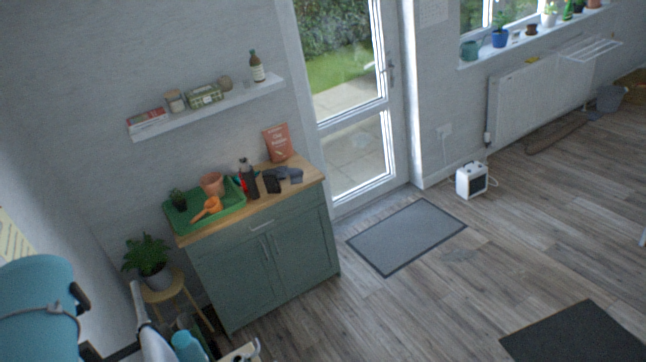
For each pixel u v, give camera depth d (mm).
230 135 2361
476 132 3448
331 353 2325
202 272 2173
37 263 806
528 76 3269
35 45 1747
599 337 2128
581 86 3703
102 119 1995
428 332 2329
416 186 3447
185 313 2263
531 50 3359
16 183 1411
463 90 3159
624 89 3799
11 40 1701
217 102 2058
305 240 2453
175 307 2576
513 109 3342
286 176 2330
